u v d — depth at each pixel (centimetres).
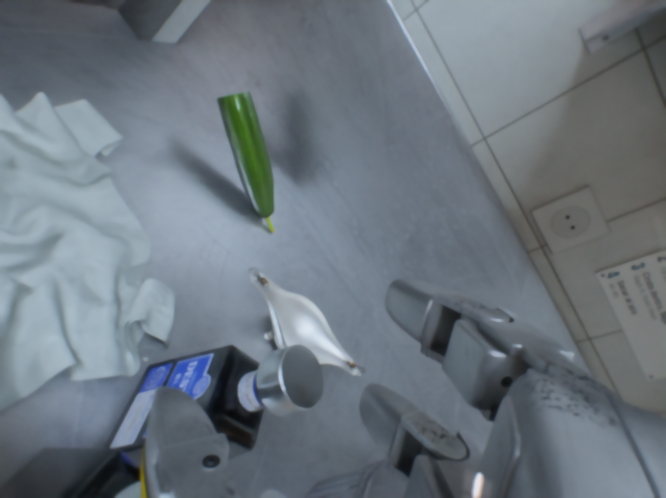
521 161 51.5
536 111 48.2
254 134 47.5
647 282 53.4
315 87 51.7
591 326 59.6
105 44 43.4
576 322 60.0
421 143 50.9
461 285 59.1
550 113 47.8
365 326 65.2
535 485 5.6
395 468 15.1
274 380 20.4
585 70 44.7
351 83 50.0
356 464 48.2
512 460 6.4
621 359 60.6
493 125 50.5
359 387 56.0
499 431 7.6
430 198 54.0
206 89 56.3
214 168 50.1
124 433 25.8
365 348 62.1
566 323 60.7
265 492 7.3
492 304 59.0
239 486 34.0
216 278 42.3
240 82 54.6
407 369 70.9
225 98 45.2
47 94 34.8
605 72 44.2
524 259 54.0
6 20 34.5
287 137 56.4
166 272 37.3
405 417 15.0
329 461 44.5
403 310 15.1
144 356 32.0
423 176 52.9
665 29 40.8
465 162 50.3
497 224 52.8
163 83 48.9
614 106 45.4
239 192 52.3
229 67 54.1
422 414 15.5
